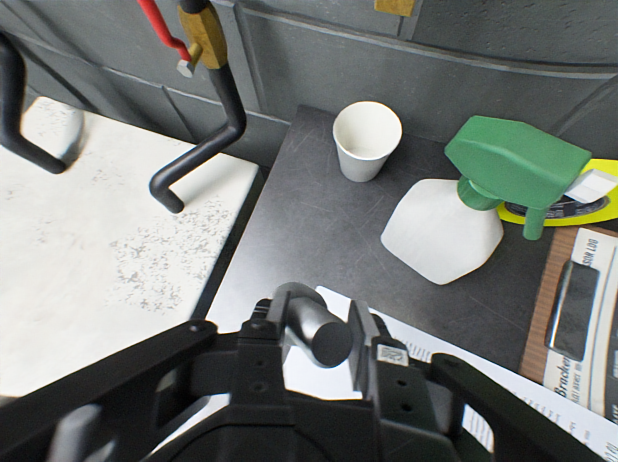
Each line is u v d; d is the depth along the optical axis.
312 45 0.423
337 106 0.510
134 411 0.083
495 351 0.402
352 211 0.466
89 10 0.523
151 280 0.527
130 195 0.576
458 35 0.351
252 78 0.520
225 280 0.441
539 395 0.382
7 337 0.510
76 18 0.552
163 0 0.447
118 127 0.622
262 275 0.441
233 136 0.505
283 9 0.391
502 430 0.086
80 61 0.656
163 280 0.526
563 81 0.367
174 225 0.556
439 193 0.306
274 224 0.464
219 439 0.067
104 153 0.605
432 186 0.324
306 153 0.499
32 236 0.558
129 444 0.084
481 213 0.285
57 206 0.574
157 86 0.634
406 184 0.476
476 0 0.321
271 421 0.061
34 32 0.638
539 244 0.442
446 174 0.479
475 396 0.092
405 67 0.406
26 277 0.537
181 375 0.103
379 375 0.085
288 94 0.524
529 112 0.409
